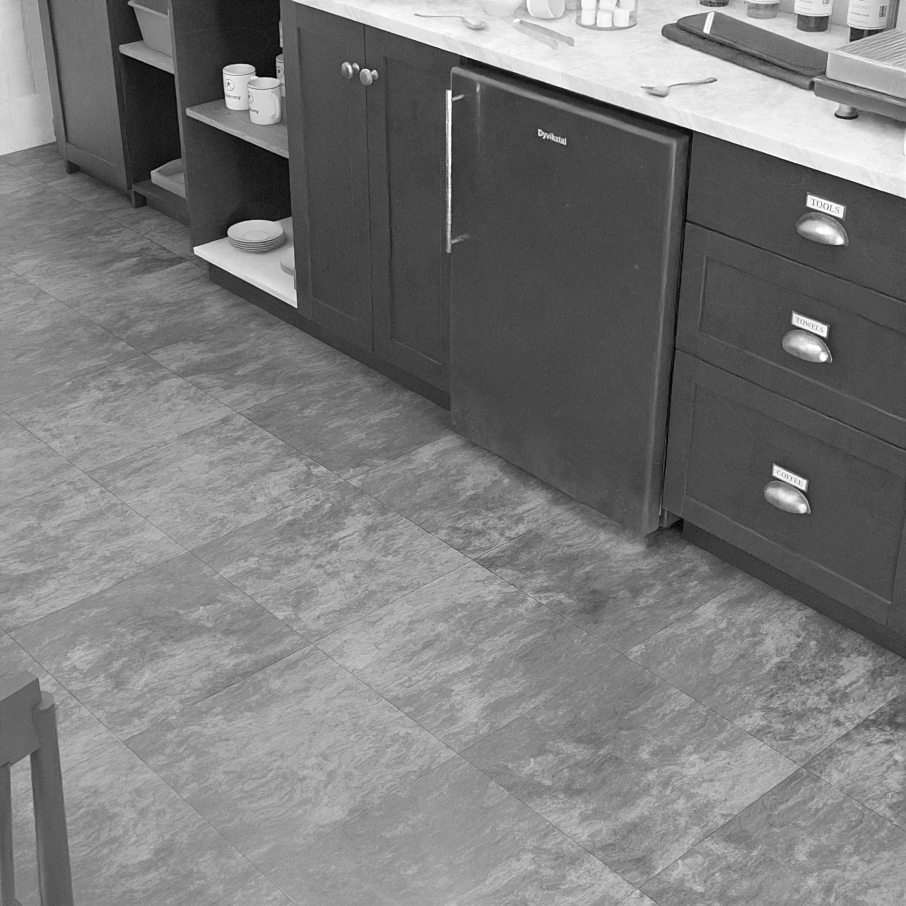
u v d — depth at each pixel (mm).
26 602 2998
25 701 1418
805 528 2833
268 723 2694
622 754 2625
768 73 2814
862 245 2512
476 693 2763
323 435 3547
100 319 4067
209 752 2631
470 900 2347
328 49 3409
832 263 2570
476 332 3286
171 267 4352
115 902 2344
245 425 3587
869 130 2578
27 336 3982
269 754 2626
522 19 3159
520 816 2499
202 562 3113
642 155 2754
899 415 2584
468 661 2841
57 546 3162
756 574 3059
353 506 3290
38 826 1522
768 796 2538
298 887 2369
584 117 2829
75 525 3229
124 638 2900
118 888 2368
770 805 2520
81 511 3274
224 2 3945
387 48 3243
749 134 2581
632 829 2474
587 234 2929
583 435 3140
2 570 3090
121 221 4640
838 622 2938
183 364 3848
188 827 2479
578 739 2658
